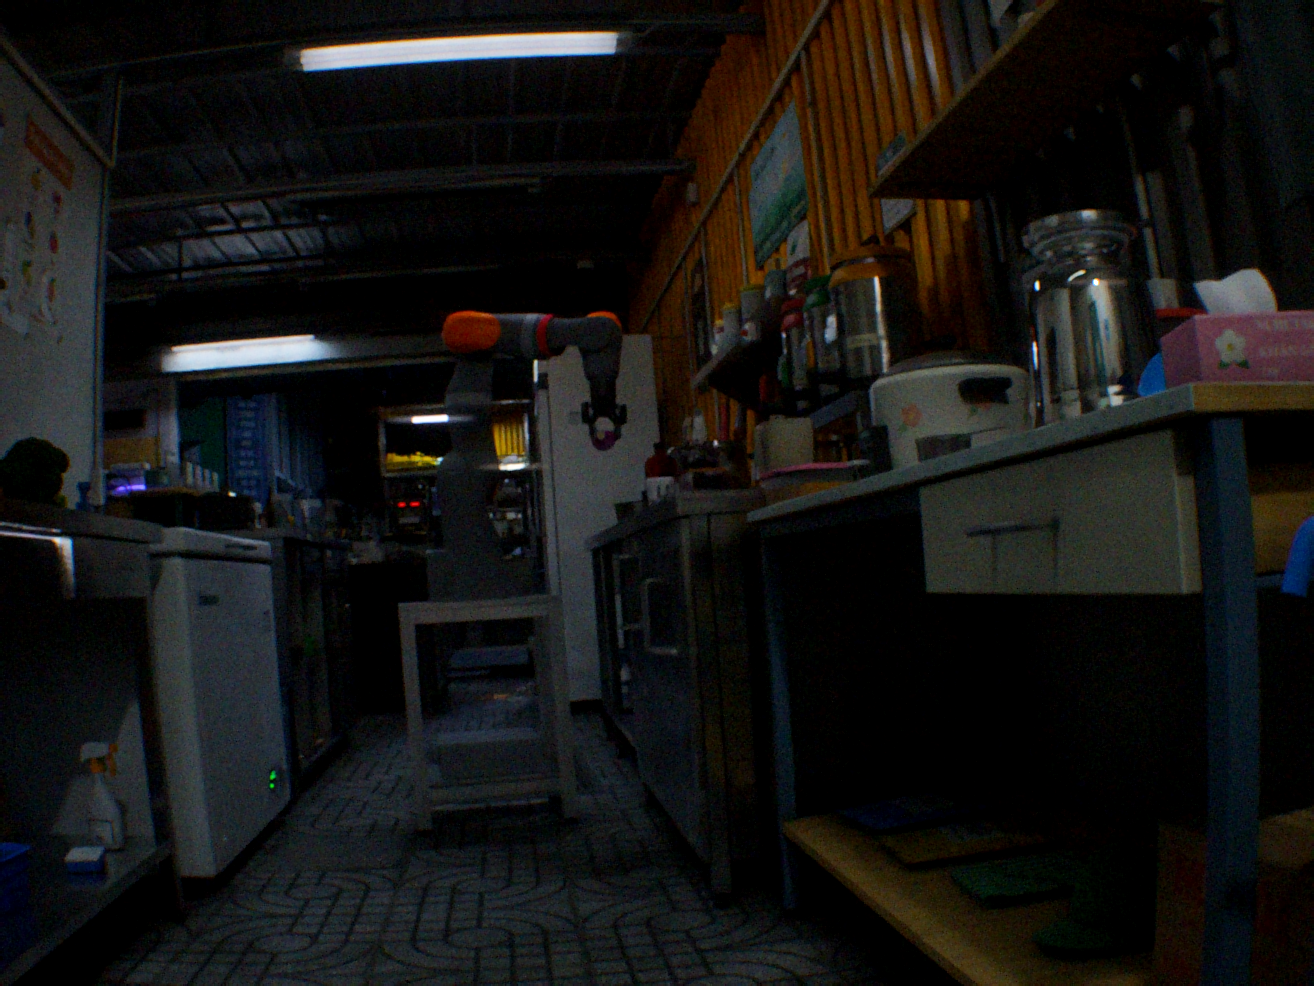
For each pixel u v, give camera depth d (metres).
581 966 1.882
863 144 2.984
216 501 3.571
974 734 2.278
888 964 1.761
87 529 1.766
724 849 2.193
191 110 4.719
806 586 2.255
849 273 2.364
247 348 8.145
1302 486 0.777
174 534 2.334
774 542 2.130
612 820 3.115
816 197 3.477
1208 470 0.724
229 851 2.448
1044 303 1.154
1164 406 0.744
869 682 2.259
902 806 1.986
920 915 1.434
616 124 5.550
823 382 2.391
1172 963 1.000
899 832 1.920
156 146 5.072
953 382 1.695
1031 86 1.634
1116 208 1.715
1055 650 2.044
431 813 3.317
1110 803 1.828
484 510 3.205
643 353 5.802
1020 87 1.640
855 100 2.993
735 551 2.241
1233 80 1.347
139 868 1.910
